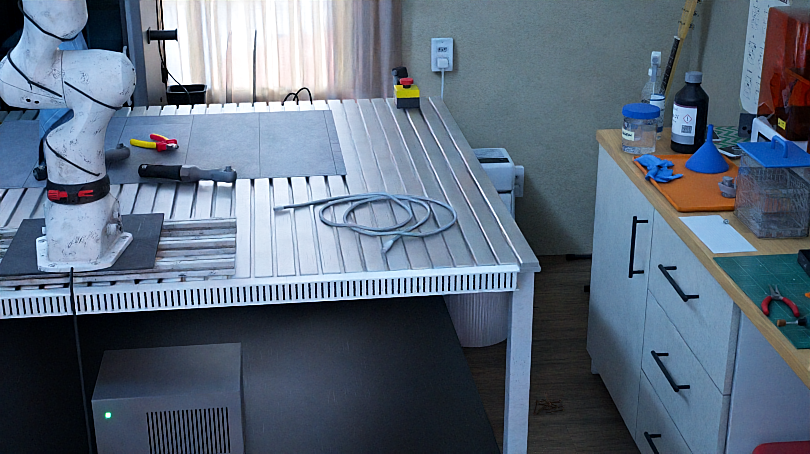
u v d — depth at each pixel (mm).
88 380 3084
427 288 2239
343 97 4140
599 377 3578
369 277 2217
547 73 4233
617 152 3116
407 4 4089
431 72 4189
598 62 4237
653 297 2862
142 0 3479
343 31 4058
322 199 2599
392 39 4026
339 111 3323
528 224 4448
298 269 2276
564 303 4086
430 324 3402
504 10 4131
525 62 4210
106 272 2191
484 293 3693
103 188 2216
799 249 2469
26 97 2116
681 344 2657
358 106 3401
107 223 2211
